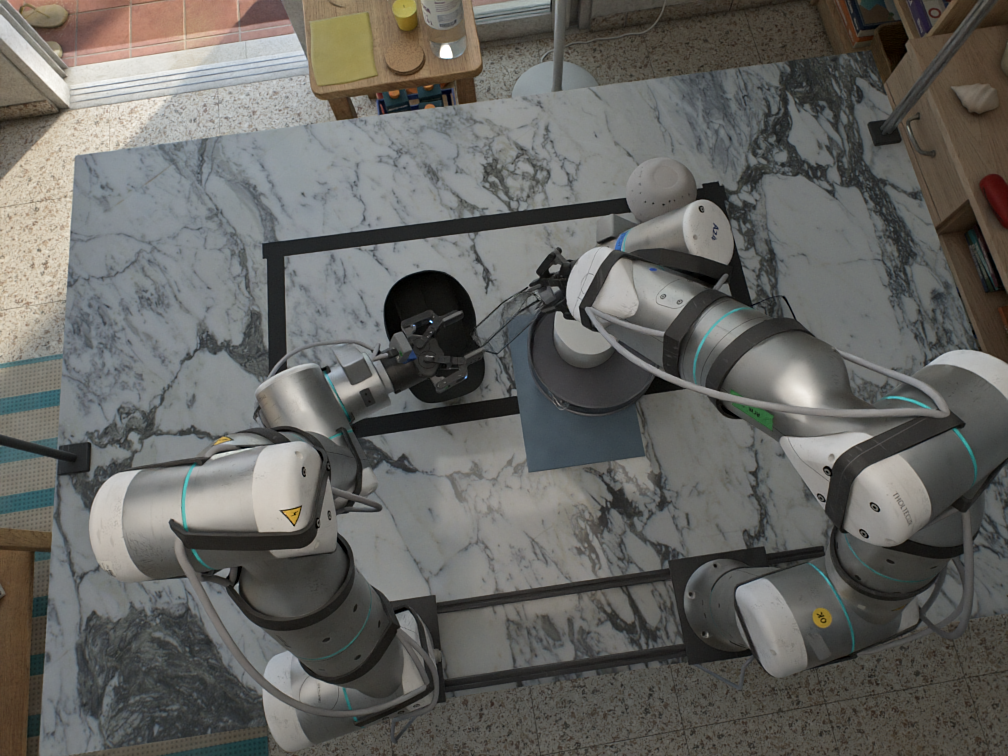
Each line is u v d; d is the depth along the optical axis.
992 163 1.798
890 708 1.874
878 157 1.537
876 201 1.505
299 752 1.873
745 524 1.307
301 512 0.559
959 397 0.558
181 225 1.523
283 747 0.827
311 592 0.623
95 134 2.477
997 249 1.726
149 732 1.223
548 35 2.561
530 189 1.532
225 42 2.587
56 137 2.477
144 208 1.538
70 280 1.489
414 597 1.281
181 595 1.291
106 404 1.404
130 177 1.562
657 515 1.316
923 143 1.948
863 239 1.478
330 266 1.486
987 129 1.829
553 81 2.374
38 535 1.869
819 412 0.575
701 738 1.862
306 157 1.568
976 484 0.599
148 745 1.882
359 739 1.879
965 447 0.542
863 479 0.535
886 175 1.523
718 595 1.087
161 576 0.580
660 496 1.326
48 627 1.279
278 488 0.551
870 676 1.899
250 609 0.625
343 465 0.884
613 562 1.292
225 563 0.572
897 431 0.547
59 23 2.615
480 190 1.533
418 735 1.879
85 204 1.544
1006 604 1.256
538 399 1.384
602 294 0.808
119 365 1.429
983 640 1.920
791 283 1.452
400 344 1.037
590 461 1.345
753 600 0.861
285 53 2.563
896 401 0.576
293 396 0.949
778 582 0.875
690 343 0.703
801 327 0.659
